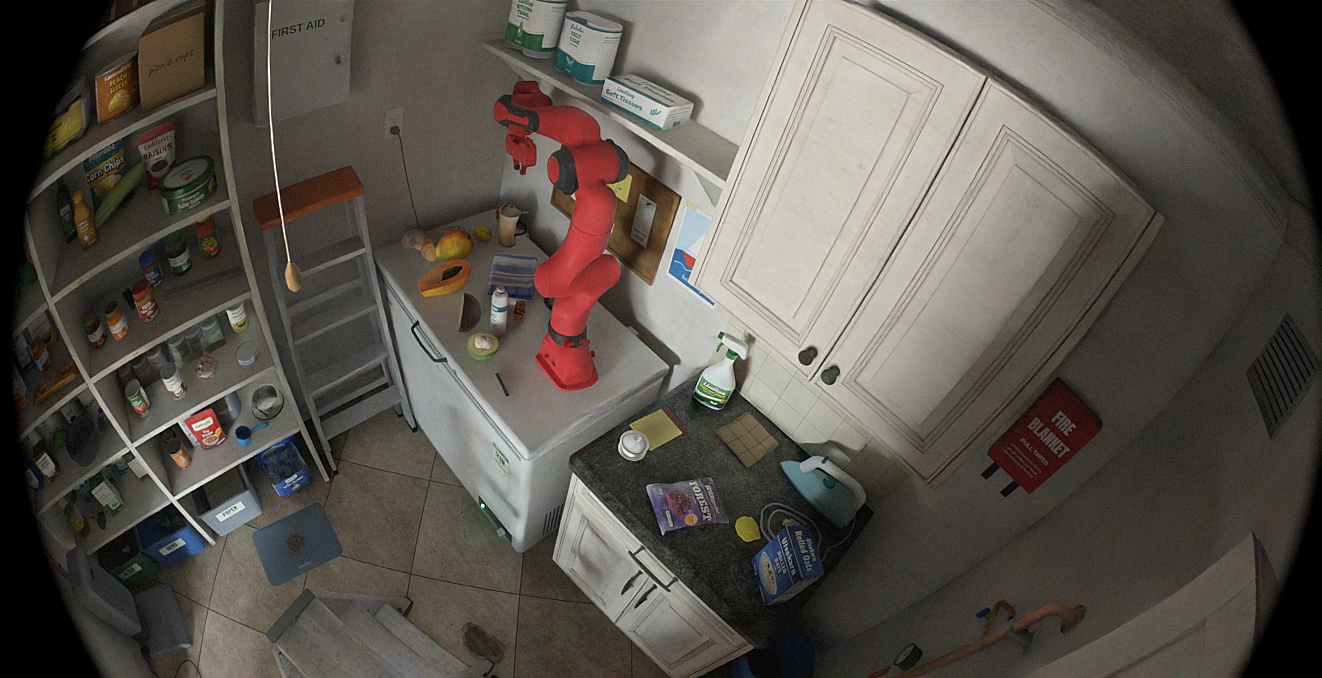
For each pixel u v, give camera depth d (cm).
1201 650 21.2
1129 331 86.1
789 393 162.9
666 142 129.7
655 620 161.0
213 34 75.9
